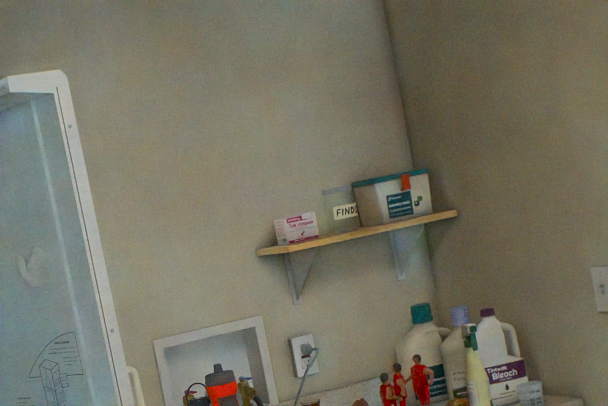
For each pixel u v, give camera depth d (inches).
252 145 152.90
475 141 148.24
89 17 145.41
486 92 144.45
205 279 151.28
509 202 145.14
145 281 148.68
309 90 155.33
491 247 149.96
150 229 148.71
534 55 135.86
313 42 155.34
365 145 158.21
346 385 158.08
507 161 143.85
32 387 100.65
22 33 142.77
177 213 149.81
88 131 145.76
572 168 134.49
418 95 156.26
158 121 148.67
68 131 91.35
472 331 136.40
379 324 159.61
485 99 144.89
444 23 148.49
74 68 144.97
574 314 139.34
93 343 93.76
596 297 135.20
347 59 157.02
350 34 157.07
